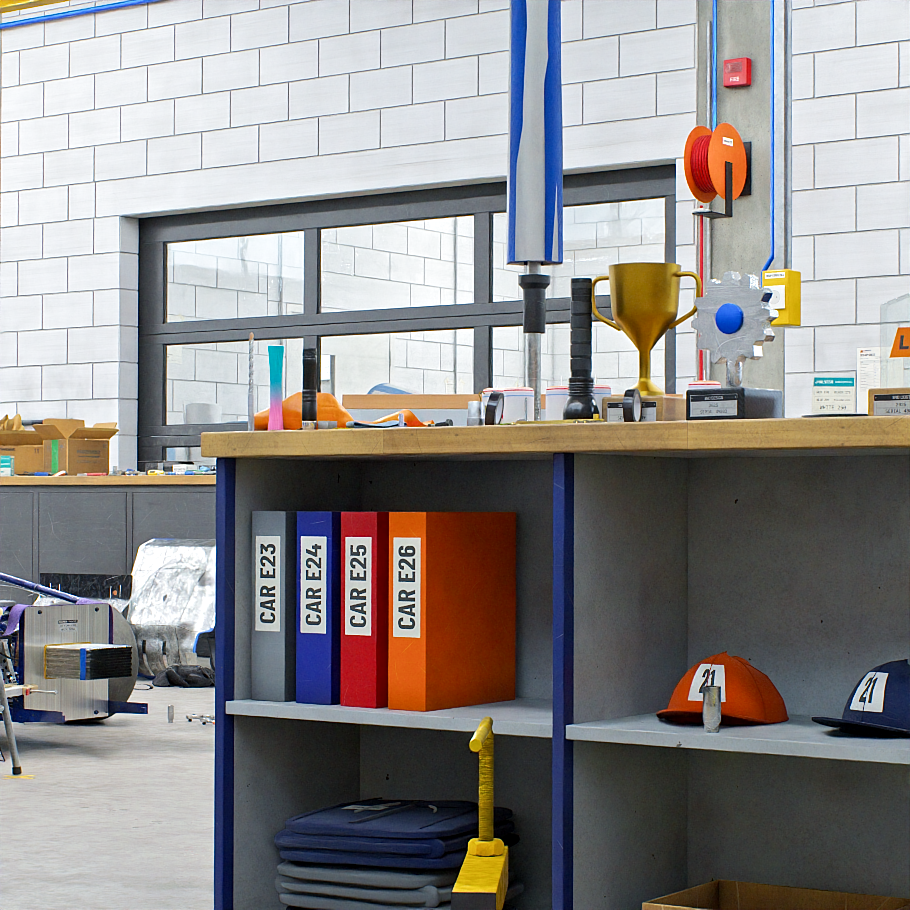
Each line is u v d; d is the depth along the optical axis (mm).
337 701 3481
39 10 12647
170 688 9958
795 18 9848
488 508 3666
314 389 3488
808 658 3321
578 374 3375
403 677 3384
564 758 3160
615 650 3272
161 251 12281
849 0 9697
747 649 3381
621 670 3285
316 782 3718
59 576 10772
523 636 3621
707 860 3414
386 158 11170
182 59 11998
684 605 3435
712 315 3193
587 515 3214
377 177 11202
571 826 3173
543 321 4068
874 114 9617
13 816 5807
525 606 3620
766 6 9940
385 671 3435
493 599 3525
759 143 9948
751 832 3371
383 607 3433
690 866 3432
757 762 3367
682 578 3431
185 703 9193
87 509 11065
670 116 10212
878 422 2863
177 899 4581
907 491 3233
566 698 3166
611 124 10398
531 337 4070
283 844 3489
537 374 4069
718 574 3413
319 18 11442
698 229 10122
